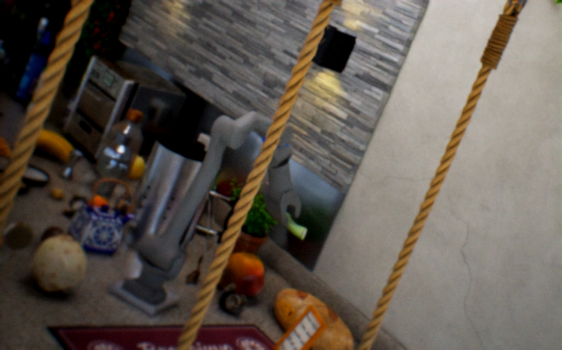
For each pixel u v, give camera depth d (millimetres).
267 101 2995
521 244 2283
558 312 2176
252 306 2456
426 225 2491
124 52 3665
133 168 3076
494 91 2439
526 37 2410
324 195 2759
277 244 2849
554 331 2172
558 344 2158
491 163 2395
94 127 3122
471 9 2552
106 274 2256
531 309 2225
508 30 1820
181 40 3389
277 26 3056
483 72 1836
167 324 2129
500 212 2344
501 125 2401
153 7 3566
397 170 2601
